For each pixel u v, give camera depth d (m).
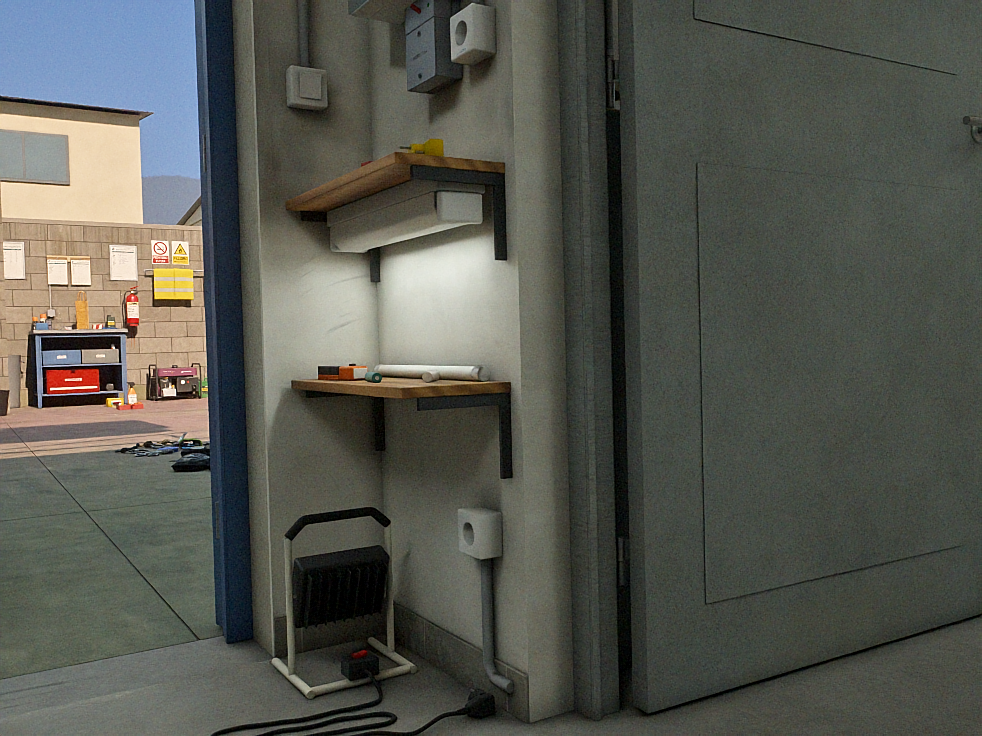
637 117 1.418
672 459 1.463
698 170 1.482
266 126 1.756
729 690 1.550
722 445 1.516
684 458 1.476
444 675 1.655
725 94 1.514
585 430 1.432
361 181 1.478
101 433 6.777
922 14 1.779
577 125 1.420
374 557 1.694
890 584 1.750
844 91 1.667
